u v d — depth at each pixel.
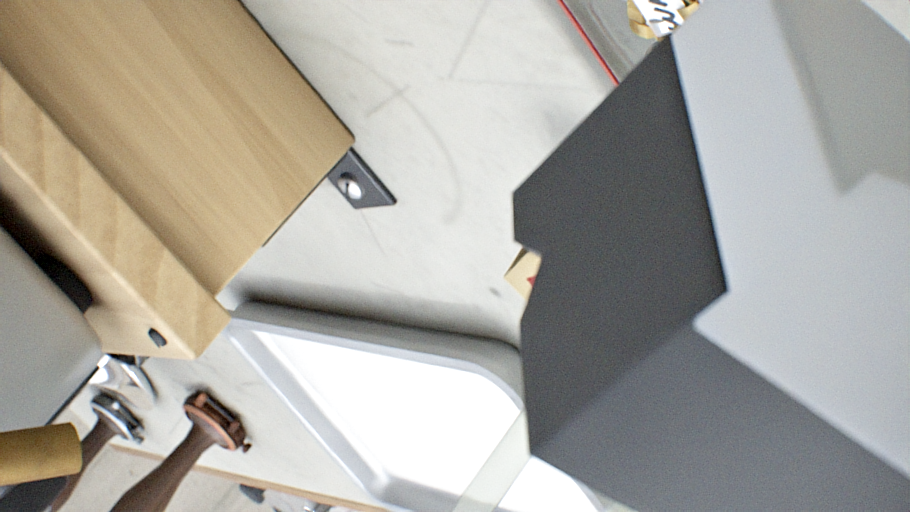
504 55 0.379
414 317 0.545
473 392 0.553
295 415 0.675
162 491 0.791
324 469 0.776
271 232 0.448
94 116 0.418
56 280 0.431
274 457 0.821
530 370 0.052
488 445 0.585
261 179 0.447
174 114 0.432
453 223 0.469
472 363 0.500
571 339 0.051
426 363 0.526
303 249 0.563
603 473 0.050
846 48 0.052
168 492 0.793
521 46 0.372
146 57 0.427
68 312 0.421
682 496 0.051
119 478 2.313
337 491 0.793
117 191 0.412
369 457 0.694
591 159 0.056
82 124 0.416
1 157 0.395
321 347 0.620
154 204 0.428
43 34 0.410
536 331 0.053
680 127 0.051
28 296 0.414
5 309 0.410
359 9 0.407
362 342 0.550
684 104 0.052
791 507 0.051
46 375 0.416
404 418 0.622
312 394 0.673
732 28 0.051
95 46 0.419
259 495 1.574
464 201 0.453
